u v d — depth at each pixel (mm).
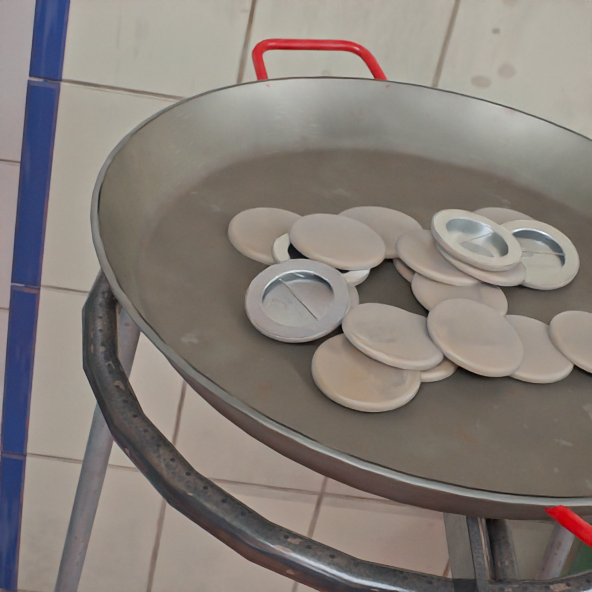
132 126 1046
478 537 598
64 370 1192
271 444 606
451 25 1002
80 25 994
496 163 886
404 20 997
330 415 646
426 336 689
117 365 697
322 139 868
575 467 649
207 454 1255
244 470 1268
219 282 720
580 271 806
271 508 1300
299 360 677
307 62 1017
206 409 1222
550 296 775
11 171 1068
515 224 803
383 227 778
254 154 841
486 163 886
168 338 671
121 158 738
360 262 731
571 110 1045
